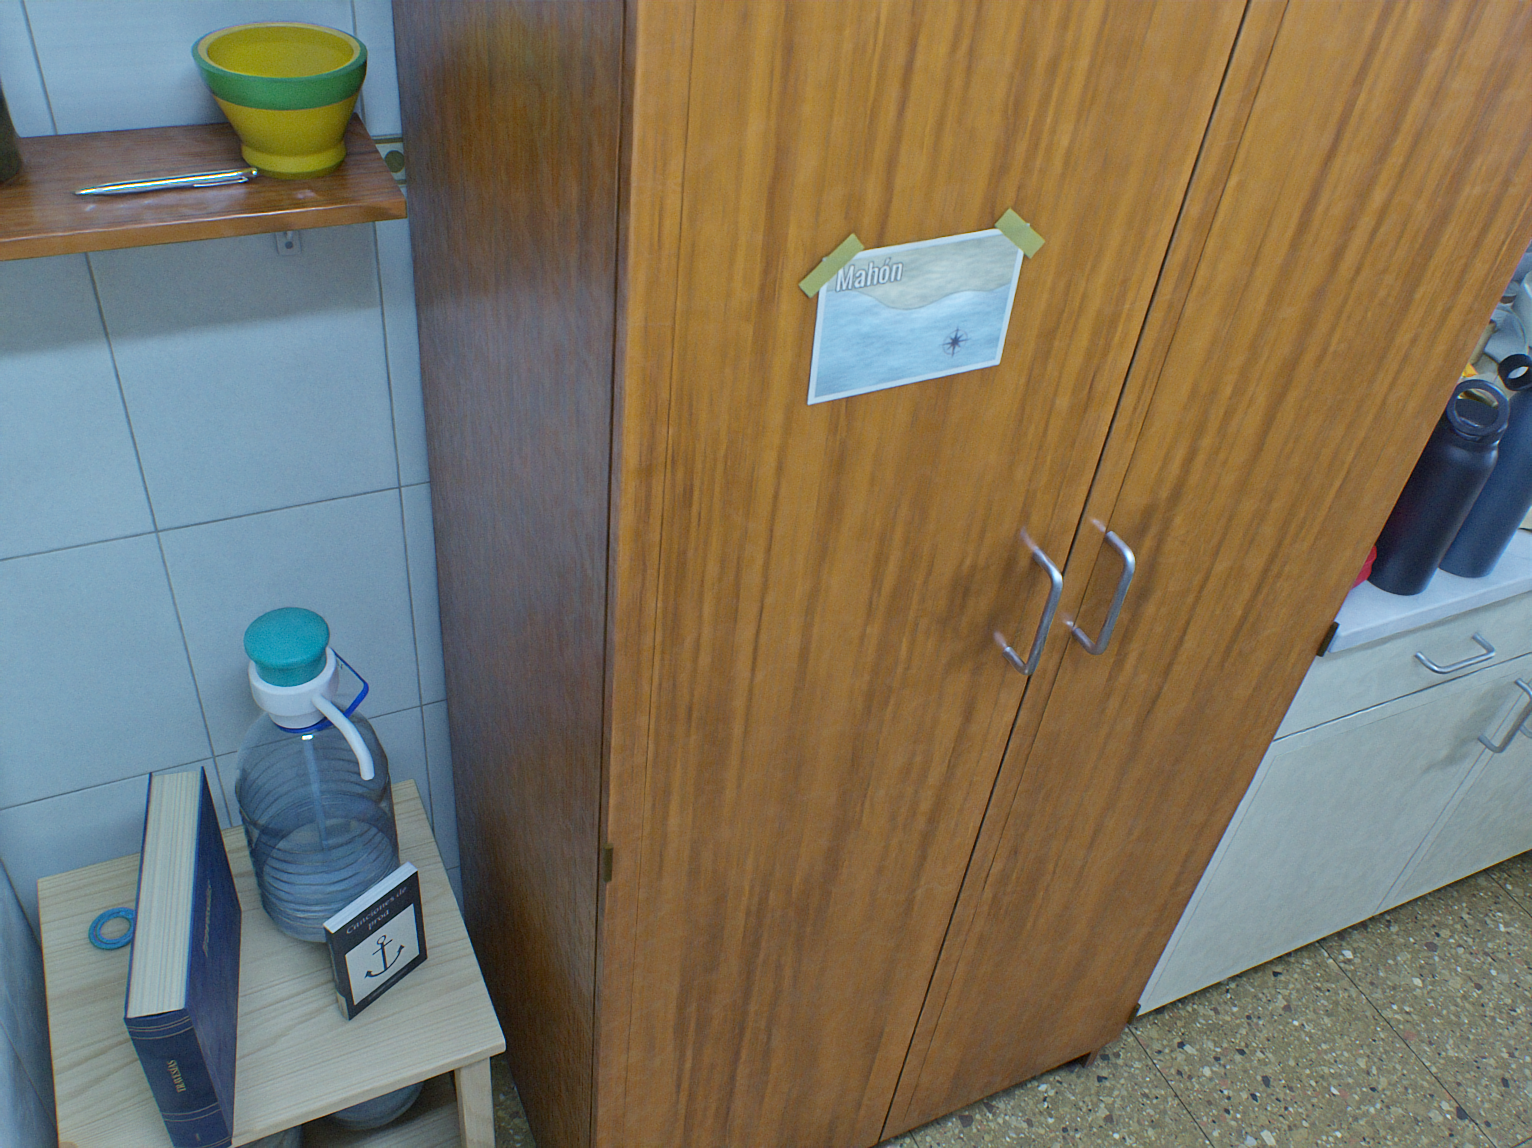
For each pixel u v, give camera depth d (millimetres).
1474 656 1572
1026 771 1298
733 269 773
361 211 1068
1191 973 1928
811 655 1035
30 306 1180
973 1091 1791
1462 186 1016
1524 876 2362
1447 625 1555
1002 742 1245
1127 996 1816
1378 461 1217
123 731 1522
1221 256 948
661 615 932
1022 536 1055
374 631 1589
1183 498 1119
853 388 872
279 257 1250
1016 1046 1754
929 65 743
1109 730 1318
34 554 1334
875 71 730
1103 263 901
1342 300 1041
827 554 967
